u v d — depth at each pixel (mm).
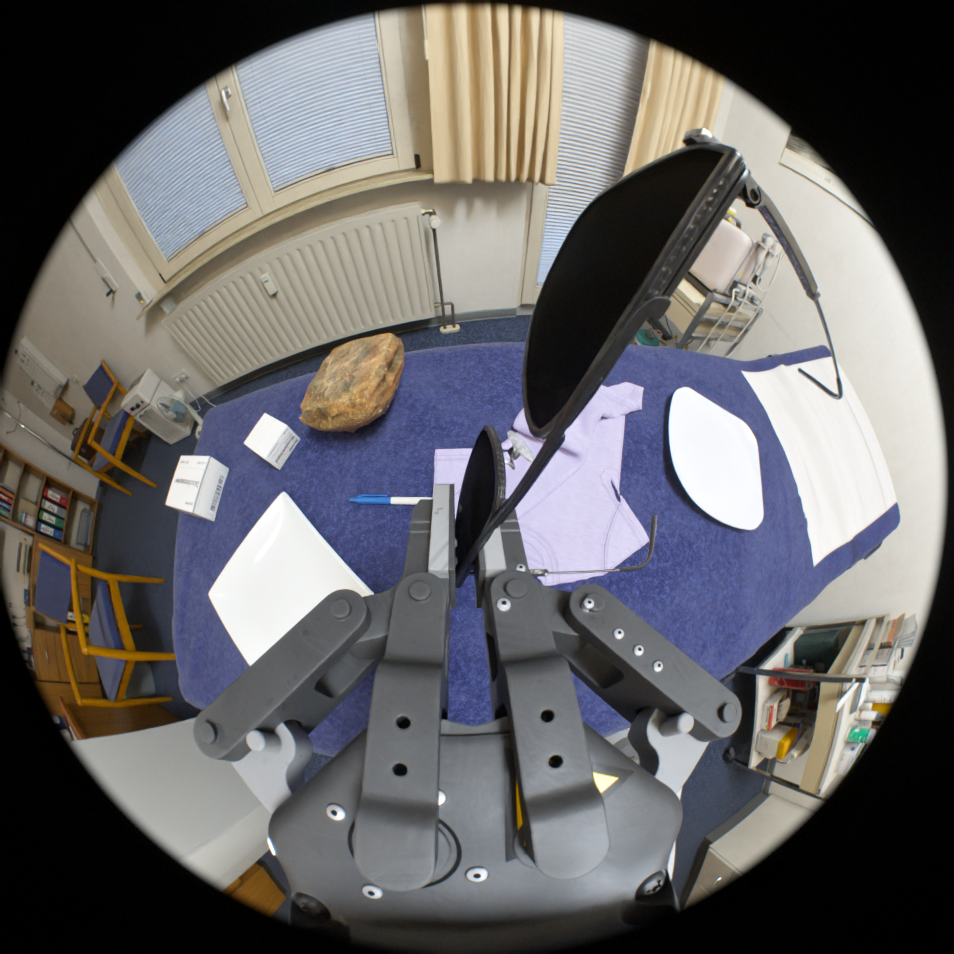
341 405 317
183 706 620
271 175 456
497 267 1145
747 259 391
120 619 437
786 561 295
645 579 323
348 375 335
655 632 50
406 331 1431
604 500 365
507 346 482
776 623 255
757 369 478
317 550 334
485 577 71
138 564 919
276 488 388
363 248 829
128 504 1087
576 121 412
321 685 54
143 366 846
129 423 865
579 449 369
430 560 70
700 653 266
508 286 1264
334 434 418
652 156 395
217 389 1328
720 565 317
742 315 607
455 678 285
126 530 1006
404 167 628
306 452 409
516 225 923
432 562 69
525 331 1404
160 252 431
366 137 454
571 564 333
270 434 370
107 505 1091
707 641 271
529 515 362
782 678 410
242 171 359
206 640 286
